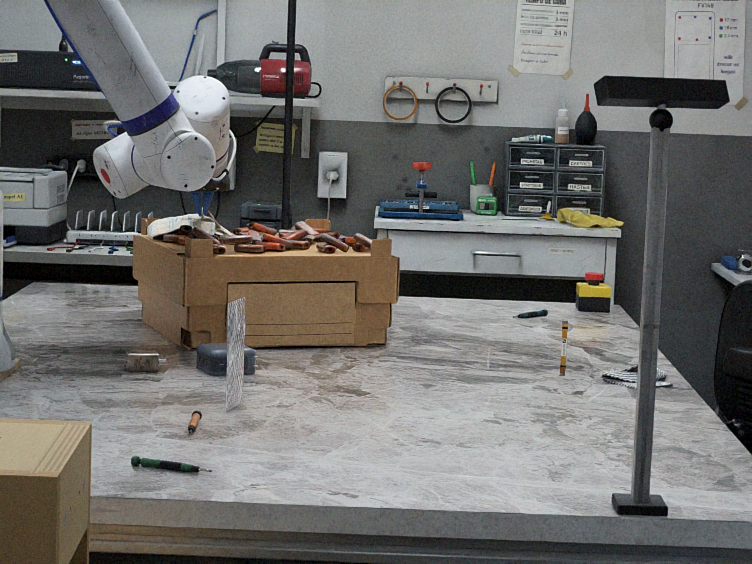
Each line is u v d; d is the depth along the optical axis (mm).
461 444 2475
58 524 1548
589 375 3064
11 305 3631
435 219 4454
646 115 4759
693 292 4816
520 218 4574
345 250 3271
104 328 3379
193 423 2489
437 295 4821
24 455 1603
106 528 2126
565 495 2203
